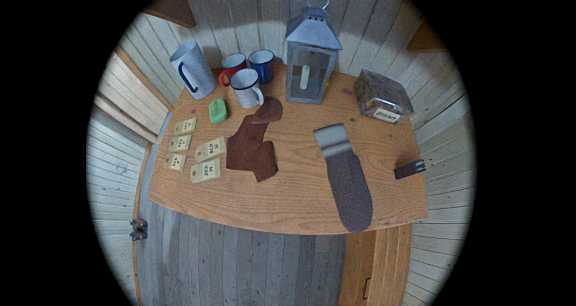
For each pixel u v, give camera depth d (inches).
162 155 12.40
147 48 9.68
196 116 13.84
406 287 17.12
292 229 10.50
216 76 15.89
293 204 11.10
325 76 10.15
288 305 31.52
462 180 9.83
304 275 35.01
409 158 12.37
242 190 11.42
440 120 15.38
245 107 13.65
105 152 21.82
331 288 33.08
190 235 37.87
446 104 12.32
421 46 6.48
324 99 14.39
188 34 10.49
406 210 10.54
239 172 11.88
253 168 11.68
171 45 11.07
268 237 38.91
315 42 7.30
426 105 15.50
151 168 44.94
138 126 36.34
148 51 10.21
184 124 13.27
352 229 9.85
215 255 36.40
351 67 15.08
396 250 20.99
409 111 10.55
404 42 8.52
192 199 11.06
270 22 10.80
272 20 10.56
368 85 11.35
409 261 19.57
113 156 26.04
